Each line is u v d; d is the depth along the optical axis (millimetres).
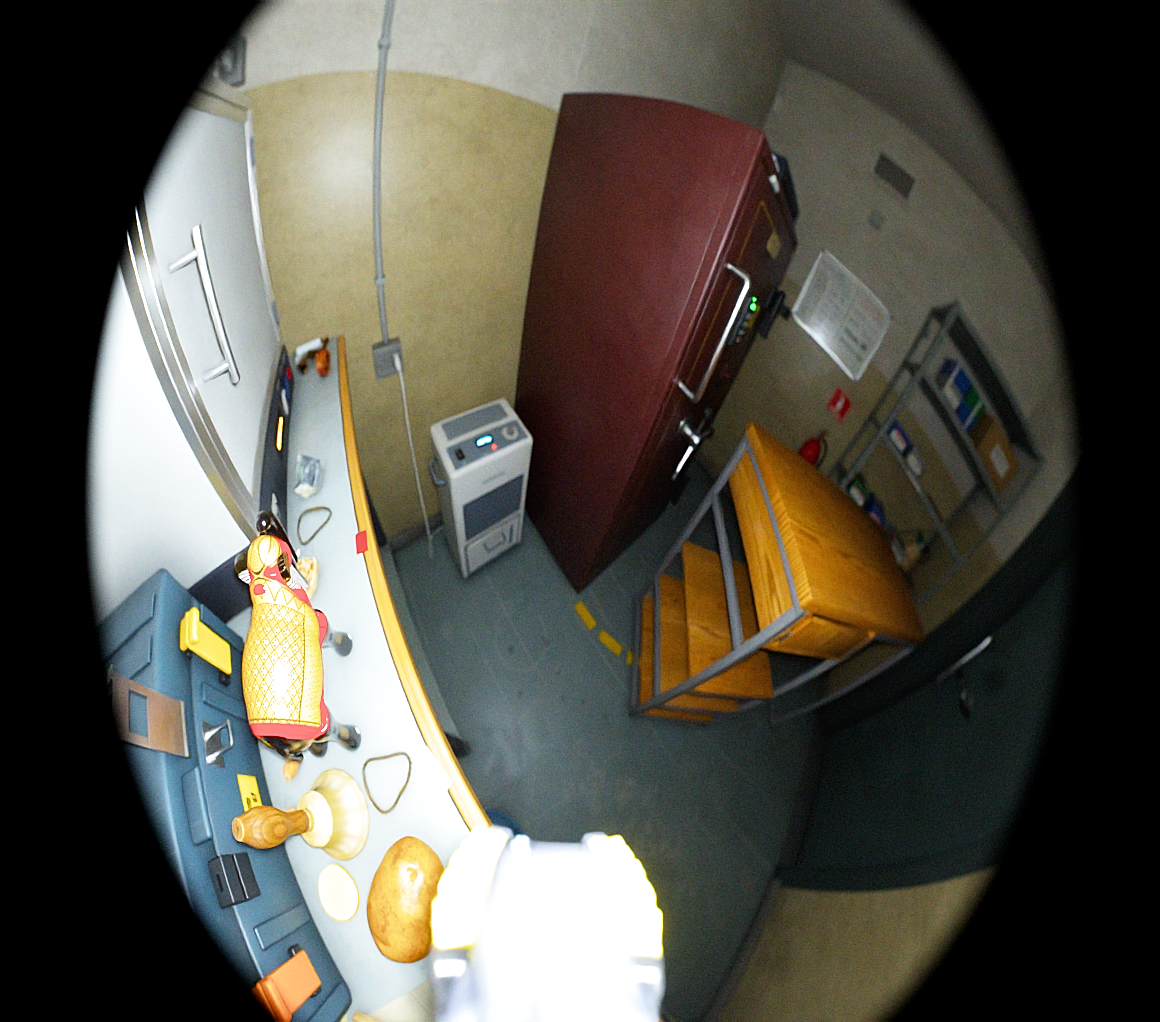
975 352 454
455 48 302
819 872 562
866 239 877
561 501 1179
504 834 93
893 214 677
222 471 127
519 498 1175
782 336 1539
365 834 153
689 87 688
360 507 345
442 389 947
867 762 807
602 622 1346
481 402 1129
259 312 233
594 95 469
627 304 658
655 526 1805
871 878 336
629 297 646
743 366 1835
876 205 740
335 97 210
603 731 1065
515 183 663
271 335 289
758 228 481
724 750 1120
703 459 2341
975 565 535
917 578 1006
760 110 924
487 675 1053
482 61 361
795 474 682
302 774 151
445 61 313
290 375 375
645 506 1254
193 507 100
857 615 445
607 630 1330
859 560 583
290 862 92
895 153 497
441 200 557
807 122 820
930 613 779
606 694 1158
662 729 1126
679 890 724
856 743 965
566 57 452
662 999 426
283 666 125
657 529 1796
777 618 513
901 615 534
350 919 96
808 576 451
